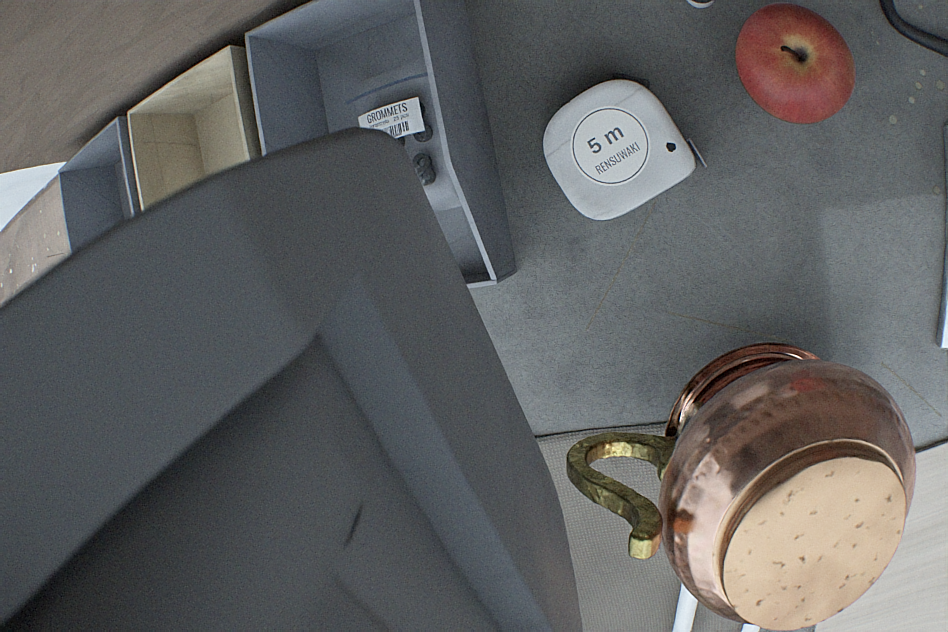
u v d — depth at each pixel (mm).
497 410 81
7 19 168
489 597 61
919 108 242
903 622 303
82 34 224
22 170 1364
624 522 372
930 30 223
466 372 71
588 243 338
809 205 287
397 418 52
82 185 424
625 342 345
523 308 362
